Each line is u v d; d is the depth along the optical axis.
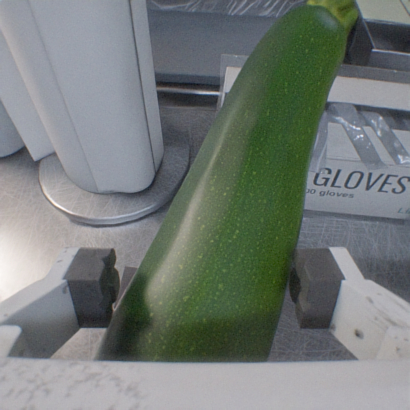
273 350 0.269
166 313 0.090
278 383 0.051
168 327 0.088
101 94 0.250
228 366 0.055
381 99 0.331
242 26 0.536
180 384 0.051
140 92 0.278
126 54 0.241
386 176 0.291
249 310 0.093
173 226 0.107
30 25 0.208
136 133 0.292
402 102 0.329
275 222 0.102
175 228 0.105
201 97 0.475
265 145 0.109
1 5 0.203
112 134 0.281
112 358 0.090
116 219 0.333
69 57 0.225
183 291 0.092
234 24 0.540
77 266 0.091
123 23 0.225
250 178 0.104
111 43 0.225
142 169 0.324
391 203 0.318
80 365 0.055
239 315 0.091
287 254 0.104
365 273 0.307
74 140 0.289
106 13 0.210
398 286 0.298
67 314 0.089
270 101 0.114
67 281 0.087
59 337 0.088
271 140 0.110
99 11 0.206
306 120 0.116
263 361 0.096
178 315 0.089
